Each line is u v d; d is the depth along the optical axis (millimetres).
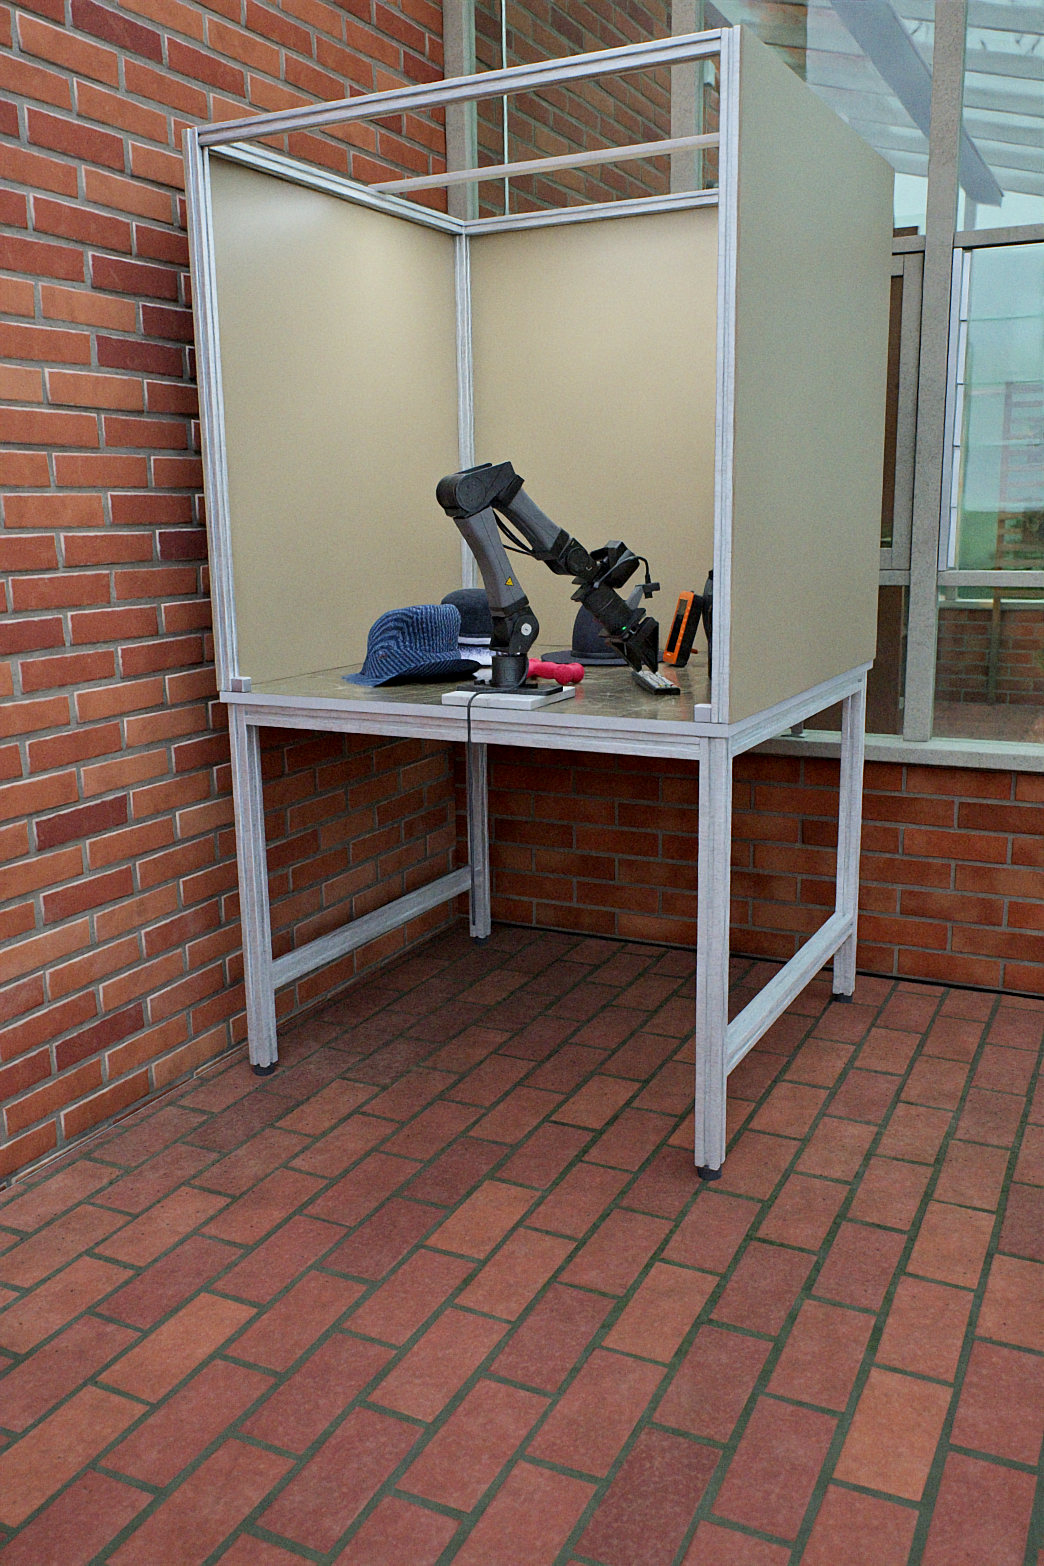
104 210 2400
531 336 3239
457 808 3768
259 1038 2766
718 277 2011
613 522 3232
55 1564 1502
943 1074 2740
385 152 3198
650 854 3533
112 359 2445
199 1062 2829
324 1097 2679
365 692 2573
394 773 3462
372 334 2986
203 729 2758
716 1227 2177
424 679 2751
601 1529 1542
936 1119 2545
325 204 2797
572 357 3200
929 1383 1784
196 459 2673
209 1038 2853
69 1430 1720
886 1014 3064
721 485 2073
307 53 2896
